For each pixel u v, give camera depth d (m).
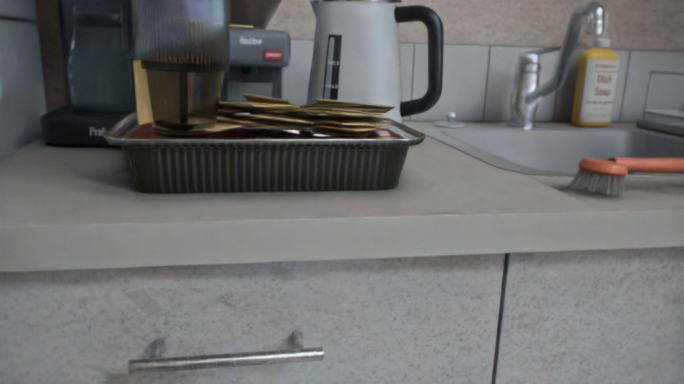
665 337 0.633
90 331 0.515
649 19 1.216
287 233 0.491
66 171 0.641
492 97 1.192
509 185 0.637
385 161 0.582
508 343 0.598
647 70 1.240
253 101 0.710
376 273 0.551
